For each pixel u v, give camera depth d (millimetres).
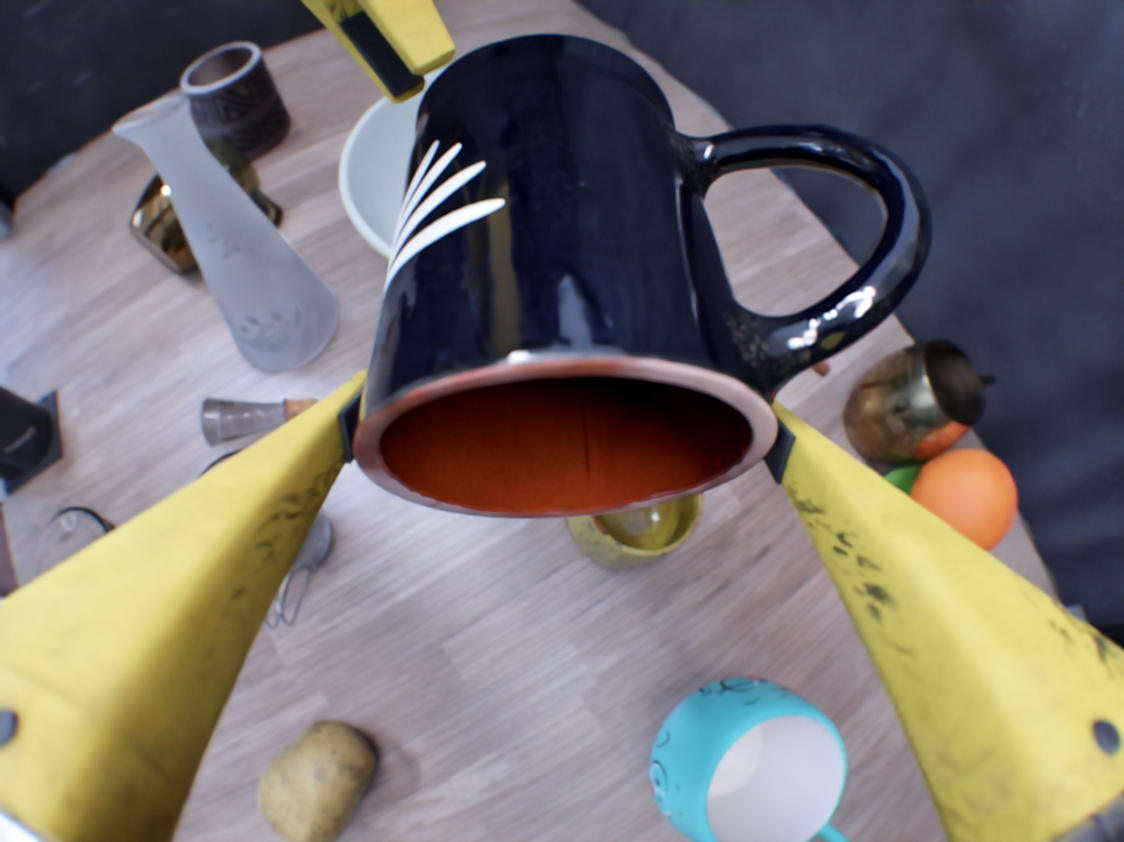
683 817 241
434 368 64
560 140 81
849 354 465
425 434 112
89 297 386
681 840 309
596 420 135
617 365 61
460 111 93
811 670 363
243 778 284
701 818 228
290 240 431
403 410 69
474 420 127
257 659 317
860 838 315
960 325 427
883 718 354
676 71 567
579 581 368
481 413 129
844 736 346
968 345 430
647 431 127
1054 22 186
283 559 63
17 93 314
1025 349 367
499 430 131
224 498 56
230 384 380
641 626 362
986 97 279
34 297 377
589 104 88
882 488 69
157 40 413
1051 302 322
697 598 373
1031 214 299
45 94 347
